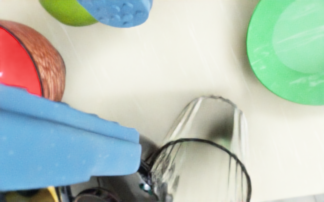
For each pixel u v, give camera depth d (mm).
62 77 240
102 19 76
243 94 229
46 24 268
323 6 187
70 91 286
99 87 273
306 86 198
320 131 219
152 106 261
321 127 218
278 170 242
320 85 196
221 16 213
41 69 211
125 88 264
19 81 285
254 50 195
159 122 265
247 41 190
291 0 189
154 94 256
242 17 209
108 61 260
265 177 249
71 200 219
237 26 212
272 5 186
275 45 204
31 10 268
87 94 281
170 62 240
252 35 190
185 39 229
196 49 229
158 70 246
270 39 202
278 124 228
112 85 267
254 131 237
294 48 201
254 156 245
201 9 216
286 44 202
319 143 223
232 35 216
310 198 1017
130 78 258
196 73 236
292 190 244
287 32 199
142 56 247
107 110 280
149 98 259
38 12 266
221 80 231
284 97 195
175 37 231
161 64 243
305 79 201
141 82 256
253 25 187
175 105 253
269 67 201
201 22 220
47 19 265
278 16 196
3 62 277
